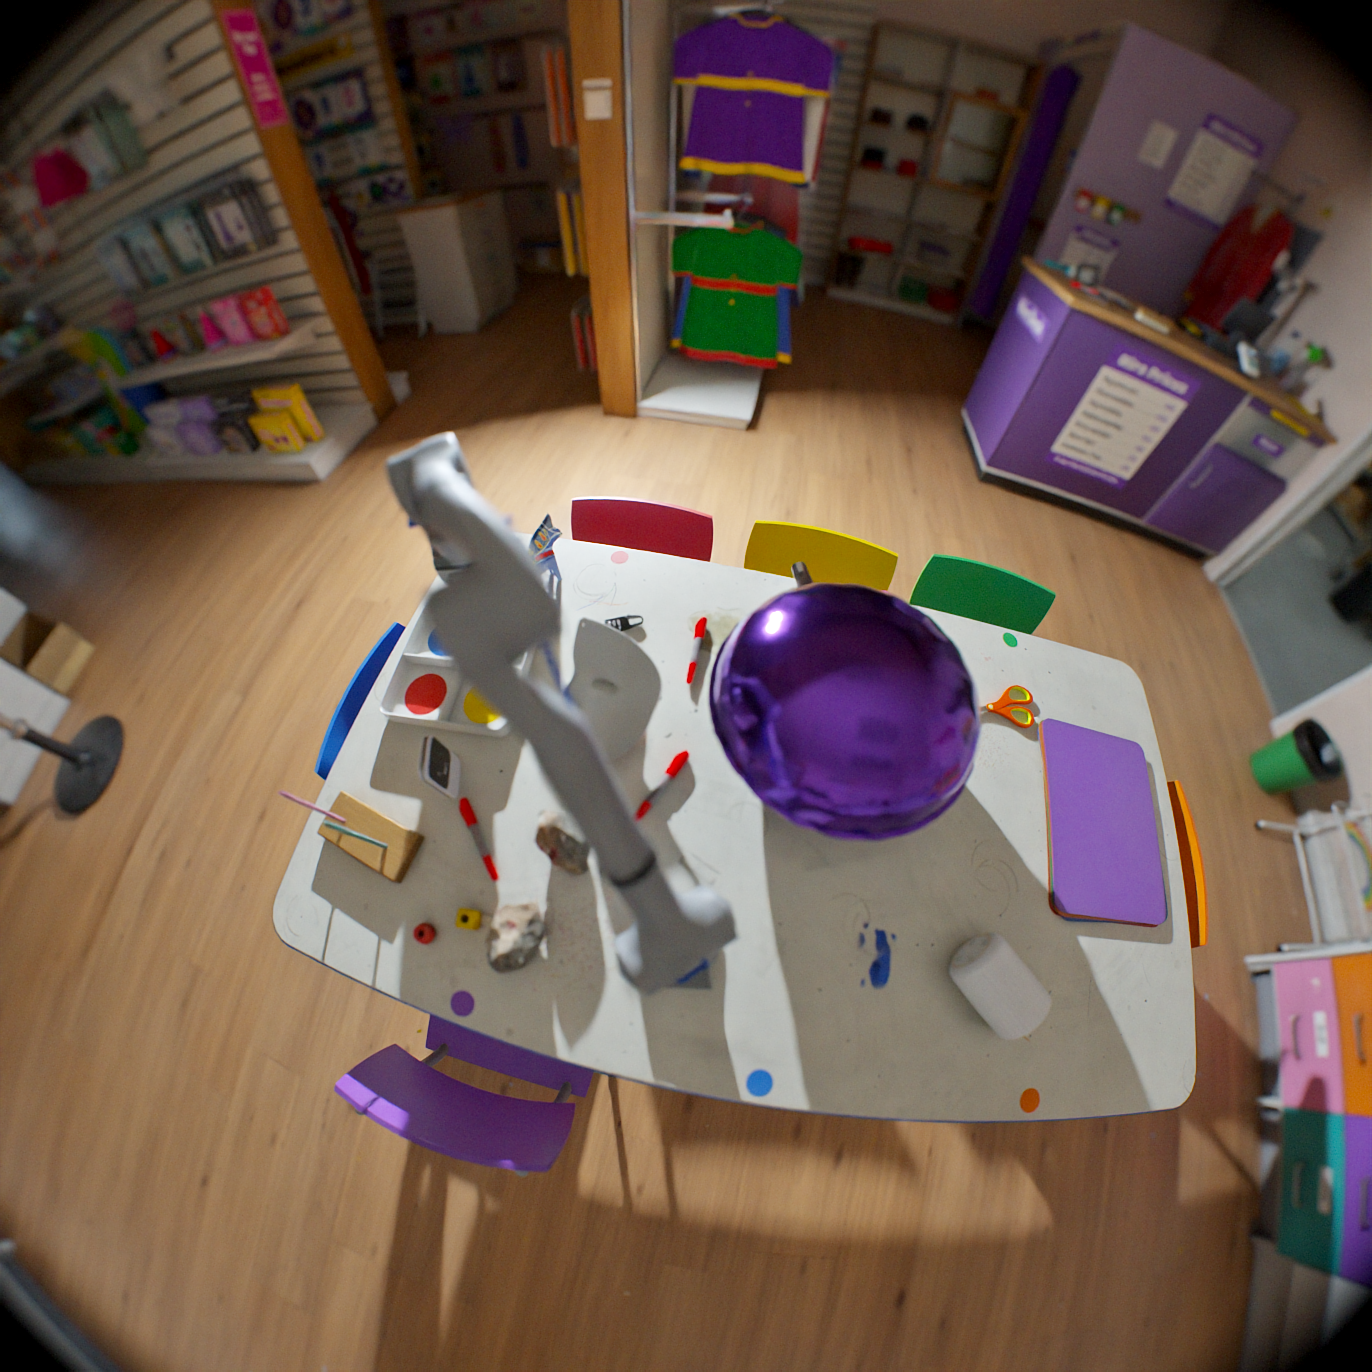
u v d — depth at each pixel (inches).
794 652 19.50
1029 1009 16.19
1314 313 39.61
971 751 18.74
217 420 66.51
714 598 30.46
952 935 20.66
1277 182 37.87
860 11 61.15
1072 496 71.18
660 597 30.39
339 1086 16.48
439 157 105.80
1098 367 51.68
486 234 91.03
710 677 22.93
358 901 20.68
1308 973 28.23
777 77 40.40
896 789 17.46
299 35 44.79
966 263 108.73
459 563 23.02
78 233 41.06
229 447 71.65
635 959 15.68
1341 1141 17.42
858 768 17.48
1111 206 59.73
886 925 21.02
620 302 62.81
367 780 23.85
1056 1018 18.27
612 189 48.20
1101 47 49.71
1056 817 23.22
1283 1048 27.67
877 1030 18.62
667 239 70.92
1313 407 43.81
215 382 75.27
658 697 24.05
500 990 19.22
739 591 30.80
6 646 47.46
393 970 19.23
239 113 32.09
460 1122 17.75
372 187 76.12
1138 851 22.02
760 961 20.27
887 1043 18.30
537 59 80.48
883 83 75.45
